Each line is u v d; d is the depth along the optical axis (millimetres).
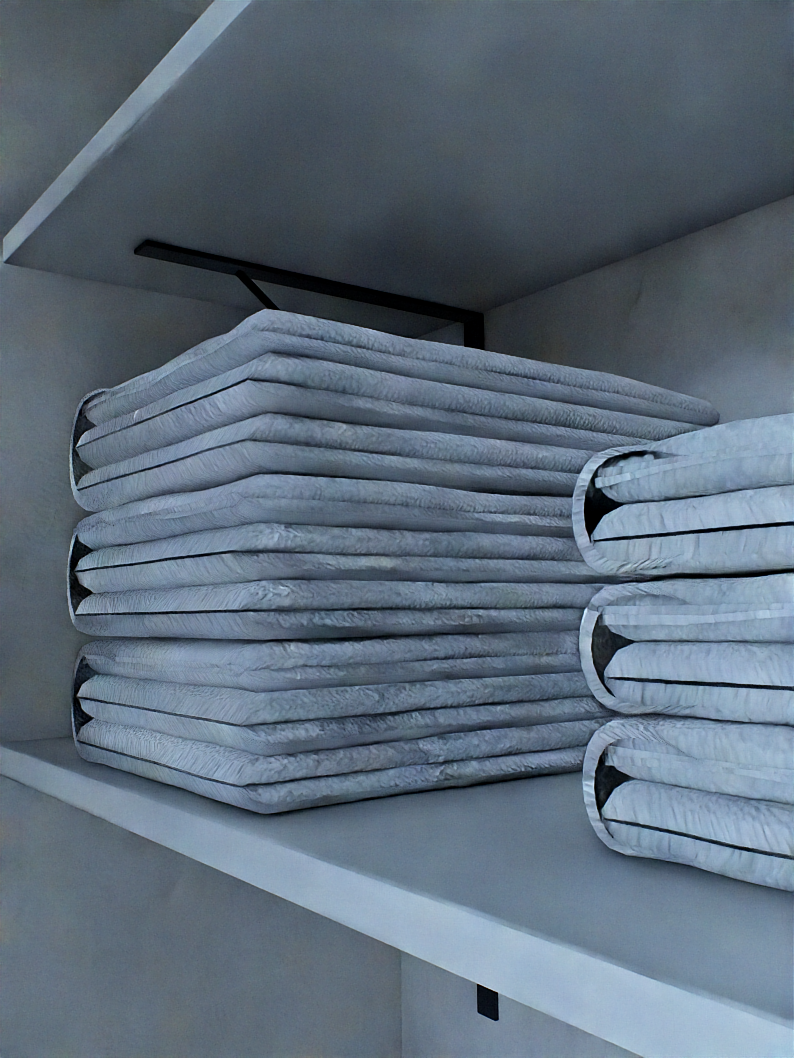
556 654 521
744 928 260
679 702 319
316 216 629
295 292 775
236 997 798
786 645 298
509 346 810
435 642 476
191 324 821
